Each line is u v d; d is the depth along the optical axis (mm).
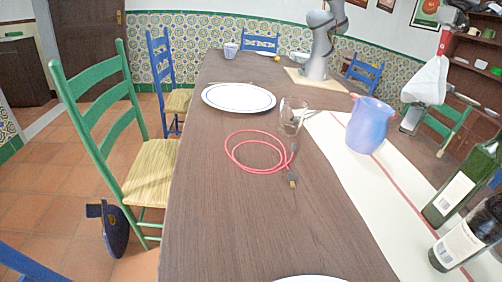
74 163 1173
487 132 1128
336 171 430
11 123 1036
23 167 996
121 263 737
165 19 1940
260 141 485
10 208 733
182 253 233
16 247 595
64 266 627
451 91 1725
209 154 420
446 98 1505
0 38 1172
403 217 330
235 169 393
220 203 318
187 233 261
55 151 1217
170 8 1889
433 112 1661
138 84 2303
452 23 402
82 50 1631
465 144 1324
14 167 968
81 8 1398
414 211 345
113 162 1279
